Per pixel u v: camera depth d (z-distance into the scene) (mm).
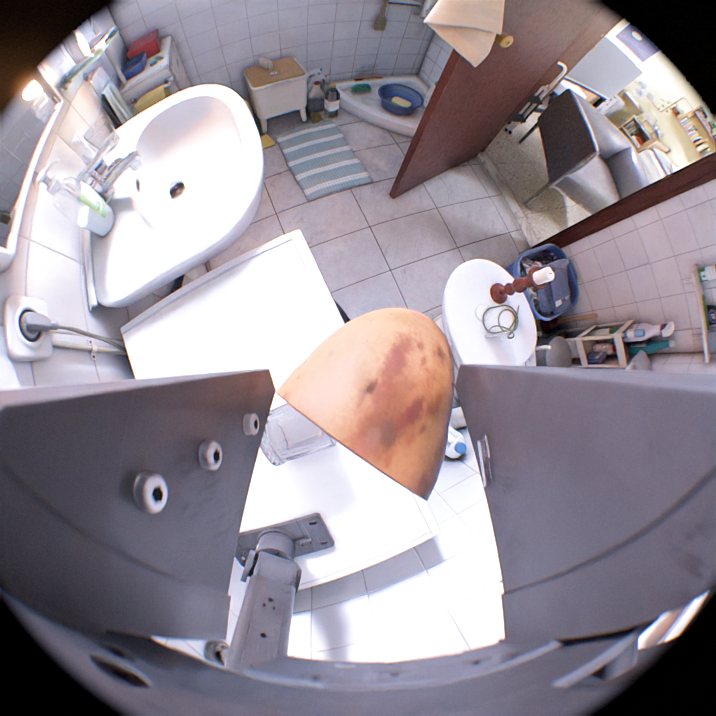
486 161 1428
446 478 935
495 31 265
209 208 474
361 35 861
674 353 659
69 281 296
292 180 1298
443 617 375
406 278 1348
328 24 727
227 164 468
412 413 86
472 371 84
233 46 687
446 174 1394
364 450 78
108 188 331
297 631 435
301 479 433
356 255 1324
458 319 919
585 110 819
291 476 432
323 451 438
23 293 178
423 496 88
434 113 712
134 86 416
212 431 58
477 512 674
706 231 305
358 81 1265
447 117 776
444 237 1377
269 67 876
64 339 268
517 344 941
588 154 800
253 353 430
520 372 54
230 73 878
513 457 55
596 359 1044
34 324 183
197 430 51
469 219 1398
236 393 72
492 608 343
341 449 442
